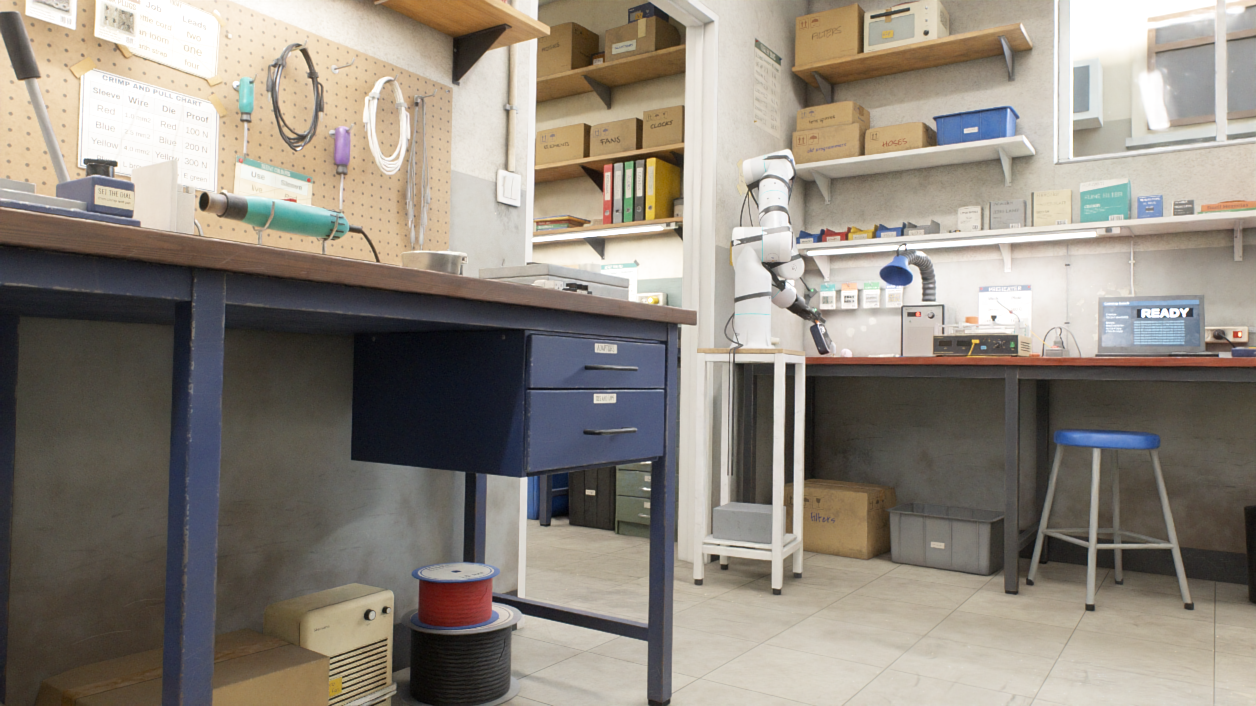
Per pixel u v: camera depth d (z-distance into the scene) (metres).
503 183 2.311
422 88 2.071
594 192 4.706
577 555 3.360
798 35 3.801
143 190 1.103
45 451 1.415
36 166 1.394
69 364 1.445
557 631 2.358
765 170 3.202
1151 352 3.030
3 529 1.302
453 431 1.555
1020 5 3.538
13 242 0.813
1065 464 3.390
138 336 1.537
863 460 3.835
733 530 2.916
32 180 1.389
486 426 1.511
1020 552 3.469
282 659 1.427
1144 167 3.276
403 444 1.626
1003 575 3.143
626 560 3.285
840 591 2.861
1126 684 2.019
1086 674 2.084
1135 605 2.747
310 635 1.598
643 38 4.239
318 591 1.844
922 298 3.572
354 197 1.907
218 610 1.660
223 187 1.656
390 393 1.650
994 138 3.381
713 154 3.294
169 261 0.935
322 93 1.794
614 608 2.602
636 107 4.572
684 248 3.346
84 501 1.464
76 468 1.453
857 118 3.723
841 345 3.909
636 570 3.118
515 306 1.446
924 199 3.726
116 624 1.506
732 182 3.423
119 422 1.510
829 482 3.700
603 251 4.655
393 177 1.998
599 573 3.060
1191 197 3.189
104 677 1.330
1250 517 2.802
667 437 1.837
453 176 2.172
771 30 3.725
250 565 1.715
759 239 2.952
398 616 2.024
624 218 4.282
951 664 2.140
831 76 3.860
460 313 1.341
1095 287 3.353
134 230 0.904
